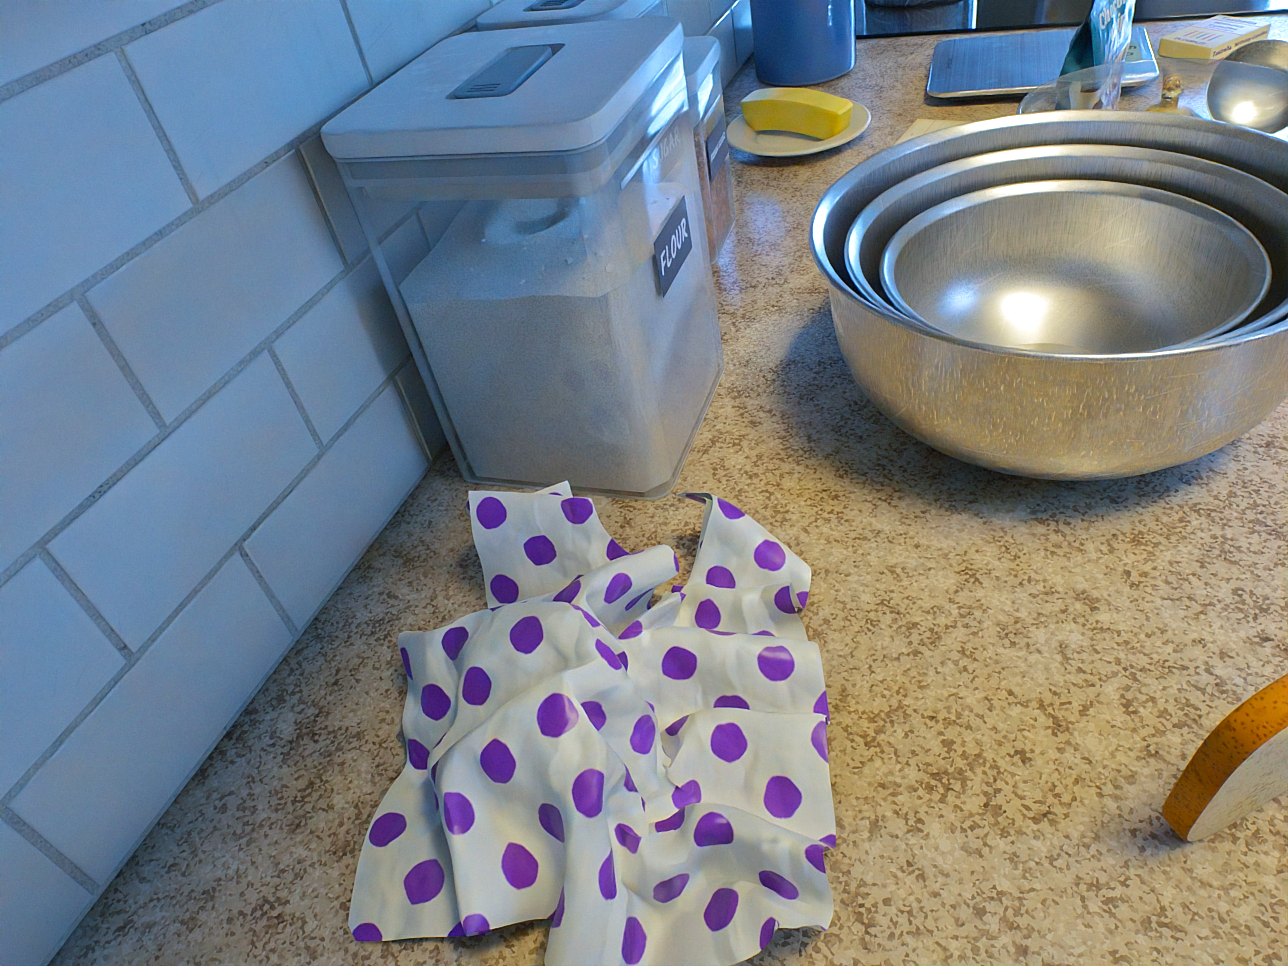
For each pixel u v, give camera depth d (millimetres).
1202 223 542
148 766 444
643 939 370
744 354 683
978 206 601
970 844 383
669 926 373
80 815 413
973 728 423
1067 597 470
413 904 394
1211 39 950
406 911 392
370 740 472
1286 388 453
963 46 1053
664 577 471
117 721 426
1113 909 356
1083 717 419
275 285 488
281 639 519
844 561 513
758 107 959
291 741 479
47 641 390
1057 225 607
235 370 471
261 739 483
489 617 431
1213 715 410
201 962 397
